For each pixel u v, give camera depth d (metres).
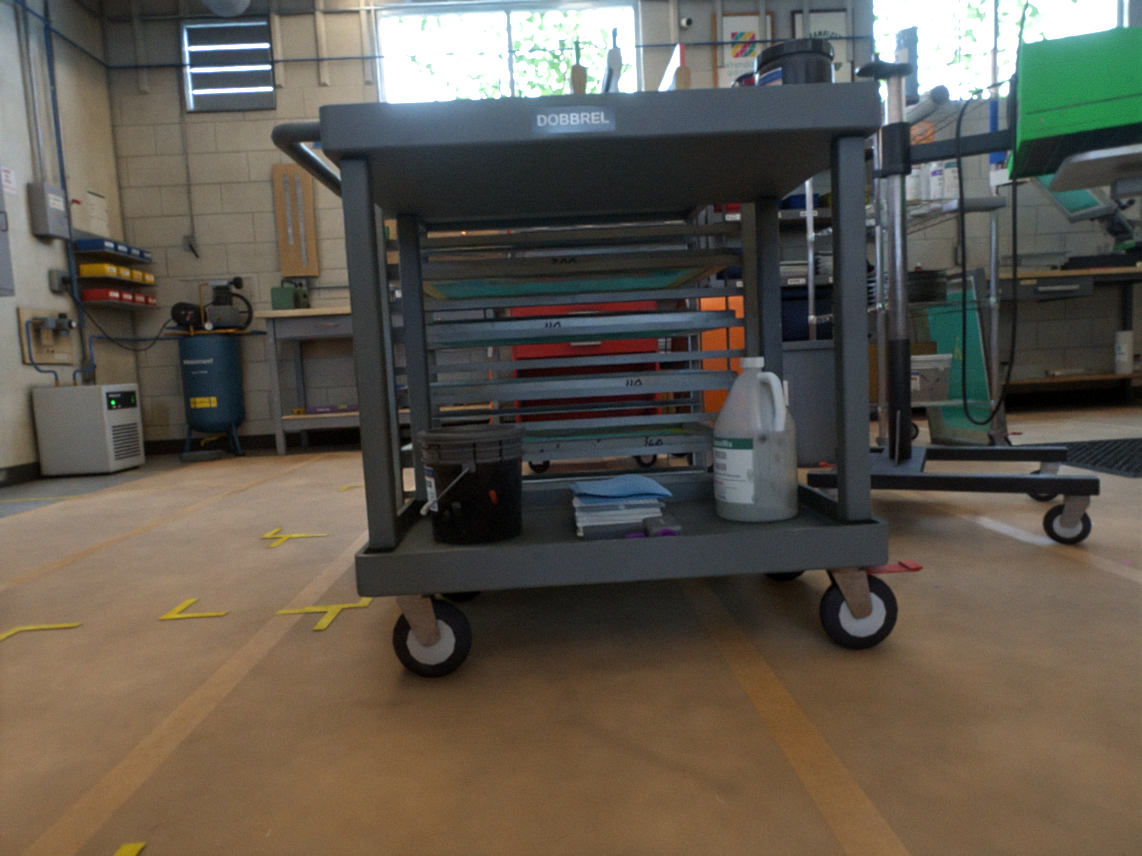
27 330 3.993
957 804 0.783
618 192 1.400
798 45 1.097
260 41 5.083
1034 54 1.703
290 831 0.798
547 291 2.122
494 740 0.969
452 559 1.108
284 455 4.711
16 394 3.987
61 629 1.514
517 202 1.440
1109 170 1.828
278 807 0.844
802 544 1.124
